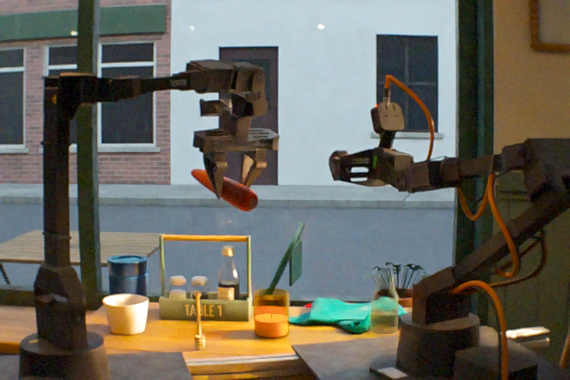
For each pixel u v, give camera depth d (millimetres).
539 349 1938
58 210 965
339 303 1653
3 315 1988
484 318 1936
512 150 918
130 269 1567
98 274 2107
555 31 1846
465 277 1071
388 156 1218
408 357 1113
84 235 2074
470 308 2033
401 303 1790
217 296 1621
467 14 1955
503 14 1851
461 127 1988
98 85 969
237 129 1248
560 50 1839
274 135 1295
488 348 1073
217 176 1254
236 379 1207
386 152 1232
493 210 942
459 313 1138
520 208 1902
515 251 925
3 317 1968
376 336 1452
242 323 1543
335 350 1251
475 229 1993
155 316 1582
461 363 1035
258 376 1215
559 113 1870
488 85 1872
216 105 1298
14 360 1143
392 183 1195
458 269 1069
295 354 1249
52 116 961
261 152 1284
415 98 1219
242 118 1236
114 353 1323
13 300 2108
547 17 1844
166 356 1207
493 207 944
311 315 1528
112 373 1088
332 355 1225
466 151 1994
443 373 1084
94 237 2075
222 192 1286
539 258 1915
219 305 1552
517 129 1881
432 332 1085
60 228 969
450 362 1079
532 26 1837
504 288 1927
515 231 960
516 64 1863
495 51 1863
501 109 1878
